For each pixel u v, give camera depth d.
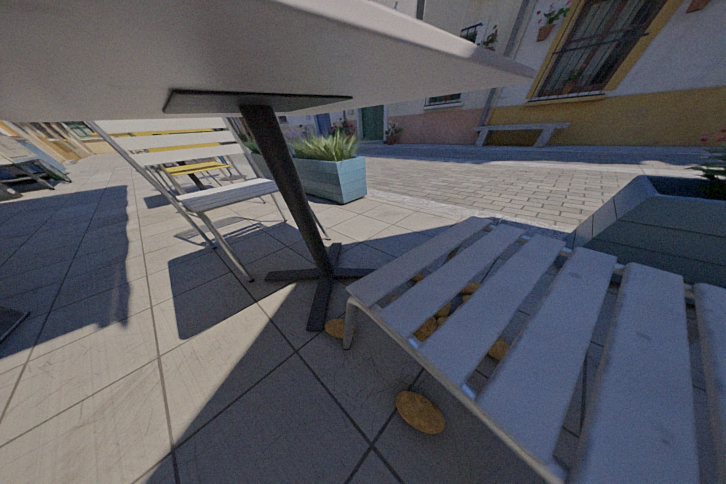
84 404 0.463
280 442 0.386
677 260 0.529
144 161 0.684
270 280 0.808
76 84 0.154
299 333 0.590
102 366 0.539
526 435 0.136
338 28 0.095
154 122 0.676
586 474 0.121
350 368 0.497
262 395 0.457
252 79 0.175
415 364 0.495
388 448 0.370
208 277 0.850
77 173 4.200
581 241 0.681
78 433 0.417
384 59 0.146
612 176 1.757
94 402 0.466
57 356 0.573
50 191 2.693
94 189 2.626
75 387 0.497
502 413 0.147
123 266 0.965
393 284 0.261
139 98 0.222
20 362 0.564
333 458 0.363
